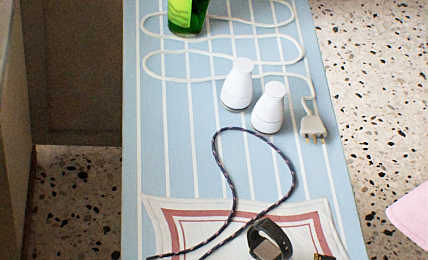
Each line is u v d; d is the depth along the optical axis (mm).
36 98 2016
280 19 1377
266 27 1354
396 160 2334
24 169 1896
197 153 1148
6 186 1598
